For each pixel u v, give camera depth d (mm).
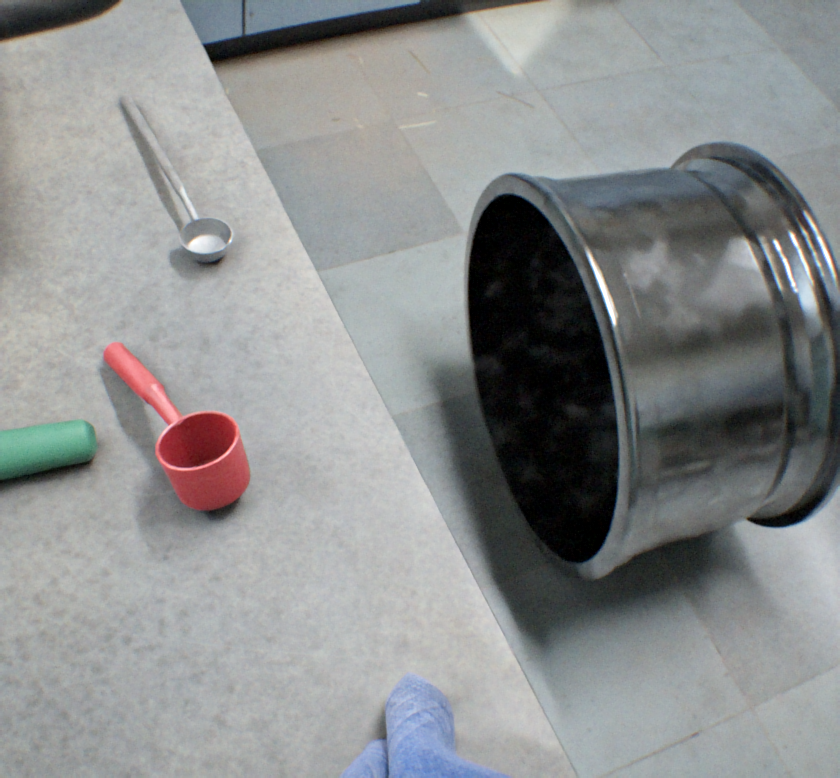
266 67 2174
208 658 539
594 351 1731
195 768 506
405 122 2114
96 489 586
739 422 1289
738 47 2374
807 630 1581
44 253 674
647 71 2283
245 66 2170
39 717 511
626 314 1238
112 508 580
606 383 1732
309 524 587
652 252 1283
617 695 1502
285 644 547
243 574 566
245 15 2028
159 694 525
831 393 1315
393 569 576
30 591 548
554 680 1507
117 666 531
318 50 2218
